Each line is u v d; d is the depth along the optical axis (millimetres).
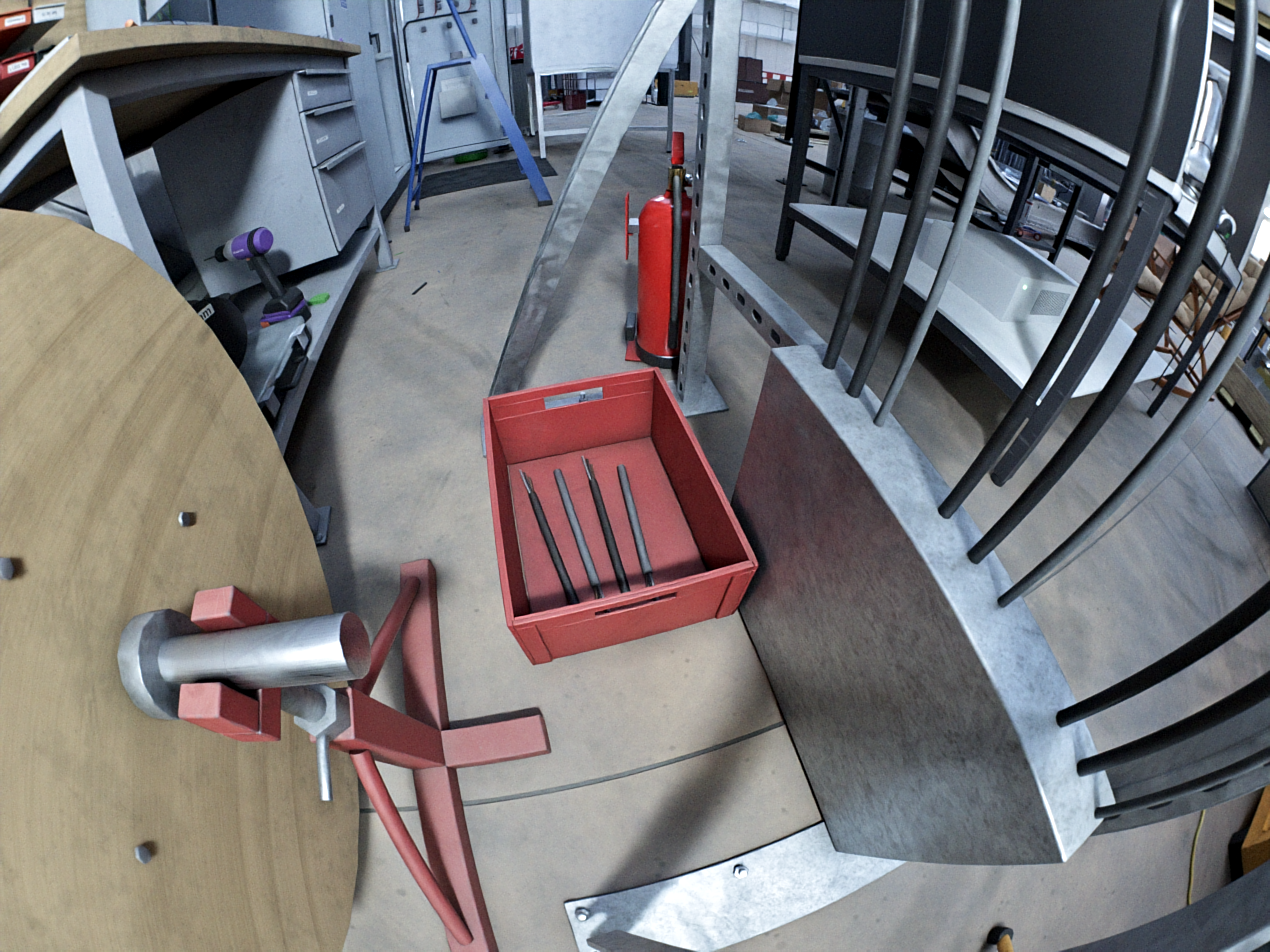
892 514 297
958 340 843
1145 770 127
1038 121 422
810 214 1231
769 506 497
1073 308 152
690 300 778
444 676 595
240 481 380
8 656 69
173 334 274
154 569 229
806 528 426
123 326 204
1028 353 778
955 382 1059
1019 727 188
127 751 141
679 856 445
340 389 1022
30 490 111
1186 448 953
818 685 445
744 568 526
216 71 322
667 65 2273
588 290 1298
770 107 4567
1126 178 91
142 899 80
